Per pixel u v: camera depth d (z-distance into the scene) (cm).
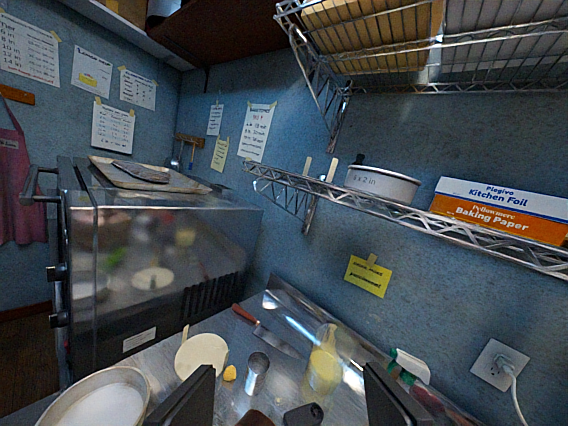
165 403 6.0
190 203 60.0
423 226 54.9
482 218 42.1
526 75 42.5
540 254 30.3
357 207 31.1
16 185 102.5
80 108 114.8
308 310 74.6
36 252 120.5
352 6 37.2
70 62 106.0
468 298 49.2
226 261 75.4
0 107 93.8
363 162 64.9
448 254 51.5
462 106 49.3
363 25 40.8
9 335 112.9
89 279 42.8
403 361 43.9
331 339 58.8
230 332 62.1
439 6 39.7
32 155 106.7
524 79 41.9
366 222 64.7
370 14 37.2
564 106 39.4
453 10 32.7
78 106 113.9
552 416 40.8
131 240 46.8
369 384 7.9
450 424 48.3
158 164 157.9
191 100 139.5
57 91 106.0
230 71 109.8
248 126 100.5
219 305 81.4
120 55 120.1
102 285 45.2
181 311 66.5
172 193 65.6
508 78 44.2
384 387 6.9
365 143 64.4
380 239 62.0
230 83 109.9
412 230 56.6
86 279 42.3
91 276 42.9
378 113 61.7
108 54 116.0
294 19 67.1
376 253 62.9
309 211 77.9
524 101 42.8
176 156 150.3
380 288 62.0
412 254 56.7
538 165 41.7
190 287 66.0
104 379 39.5
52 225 84.1
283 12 39.8
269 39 81.4
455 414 47.7
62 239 46.7
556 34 31.6
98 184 52.7
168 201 55.8
